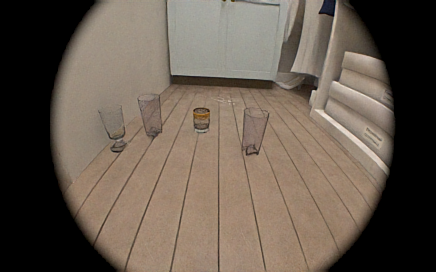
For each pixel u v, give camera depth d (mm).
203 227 326
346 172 492
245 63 1248
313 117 875
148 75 898
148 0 787
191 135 651
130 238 287
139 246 276
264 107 987
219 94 1176
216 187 425
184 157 527
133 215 333
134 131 651
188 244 292
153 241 290
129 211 340
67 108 363
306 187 438
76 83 390
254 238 309
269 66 1261
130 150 538
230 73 1276
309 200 396
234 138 648
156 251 273
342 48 718
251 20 1103
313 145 634
